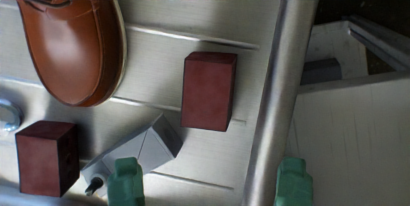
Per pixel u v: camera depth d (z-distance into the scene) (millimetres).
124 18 465
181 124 434
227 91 415
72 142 503
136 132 482
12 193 548
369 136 536
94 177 471
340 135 542
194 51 459
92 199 542
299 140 553
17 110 511
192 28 456
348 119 534
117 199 251
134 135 469
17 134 469
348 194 564
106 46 435
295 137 553
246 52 453
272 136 453
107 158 469
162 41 466
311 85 574
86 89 446
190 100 424
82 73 439
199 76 415
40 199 543
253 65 456
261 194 475
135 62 478
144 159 462
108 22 435
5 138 537
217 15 447
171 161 507
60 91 452
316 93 532
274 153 460
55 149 467
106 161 473
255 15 440
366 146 541
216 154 494
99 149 519
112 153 467
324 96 531
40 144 468
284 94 438
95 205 543
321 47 1161
